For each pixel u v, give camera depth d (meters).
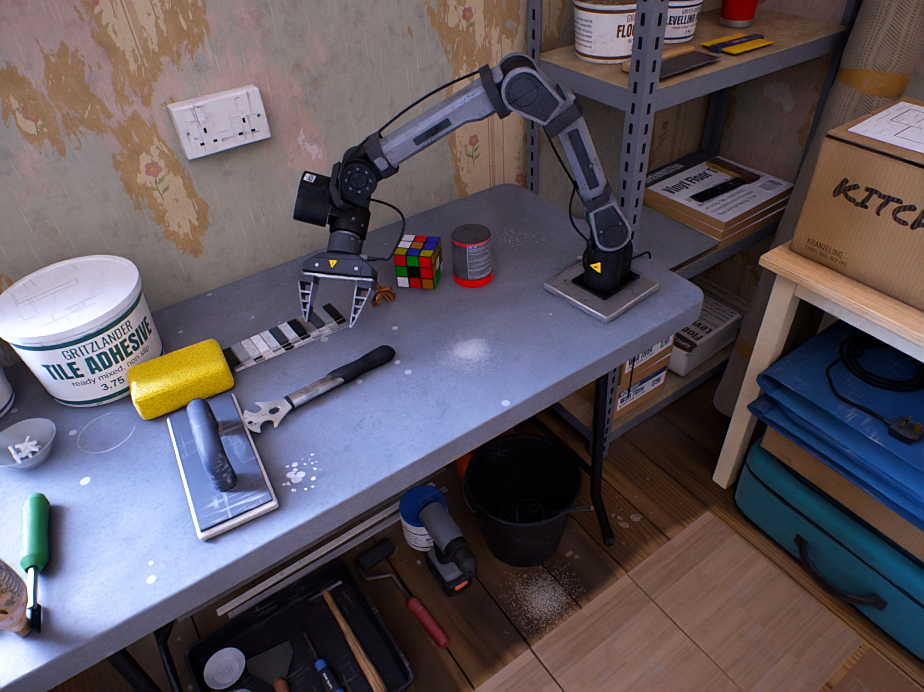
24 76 0.894
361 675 1.384
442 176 1.426
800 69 1.623
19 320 0.891
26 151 0.942
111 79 0.960
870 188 1.109
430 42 1.240
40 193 0.982
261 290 1.195
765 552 1.574
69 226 1.031
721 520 1.651
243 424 0.911
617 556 1.586
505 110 0.895
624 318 1.082
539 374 0.984
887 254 1.133
